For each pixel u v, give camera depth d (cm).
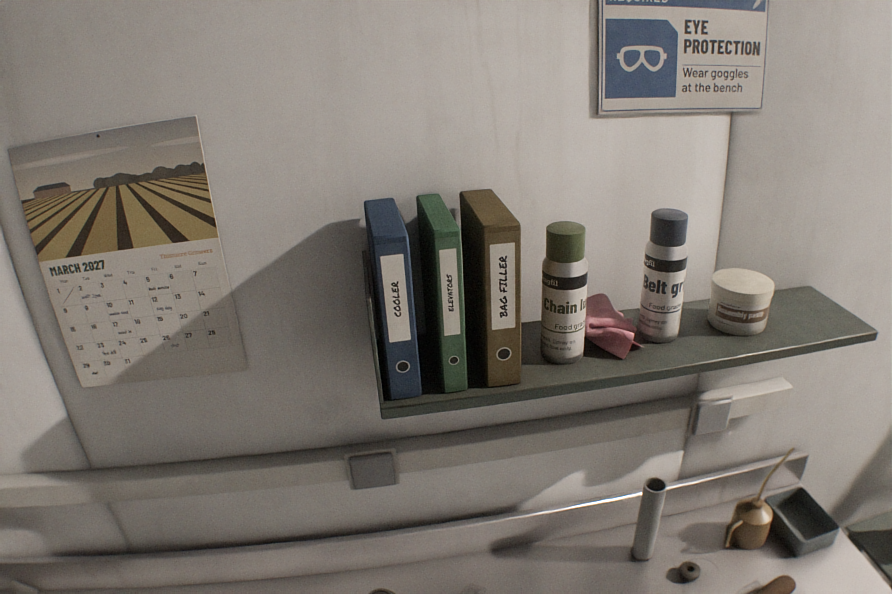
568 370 87.7
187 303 91.4
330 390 102.6
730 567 110.9
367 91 82.6
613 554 117.8
